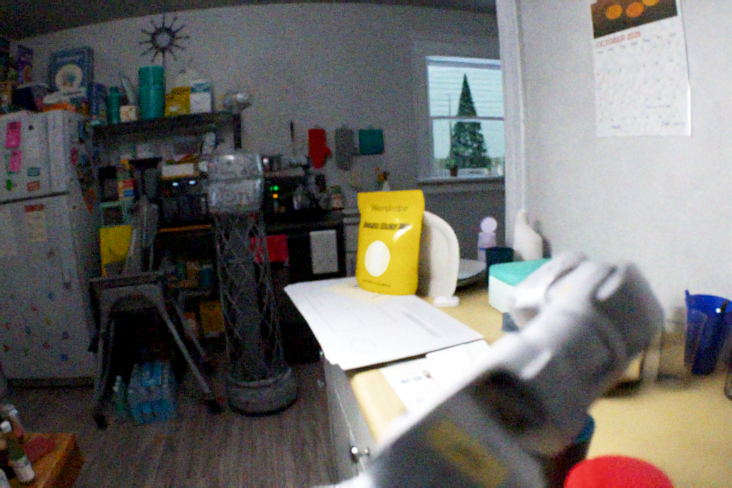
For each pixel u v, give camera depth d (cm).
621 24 78.3
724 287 62.7
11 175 204.1
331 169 326.5
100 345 195.9
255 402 217.7
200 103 268.5
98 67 272.1
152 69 257.9
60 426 197.1
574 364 19.9
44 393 230.5
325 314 97.9
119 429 201.4
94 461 172.2
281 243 254.9
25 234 212.4
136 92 283.1
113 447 185.2
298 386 253.1
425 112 332.2
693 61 62.6
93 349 204.0
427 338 82.6
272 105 308.0
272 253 255.2
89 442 186.7
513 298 38.6
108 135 277.4
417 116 331.6
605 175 93.0
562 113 105.5
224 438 200.1
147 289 202.5
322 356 110.0
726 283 62.2
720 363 61.0
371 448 68.8
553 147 111.6
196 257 307.2
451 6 314.7
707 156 63.9
